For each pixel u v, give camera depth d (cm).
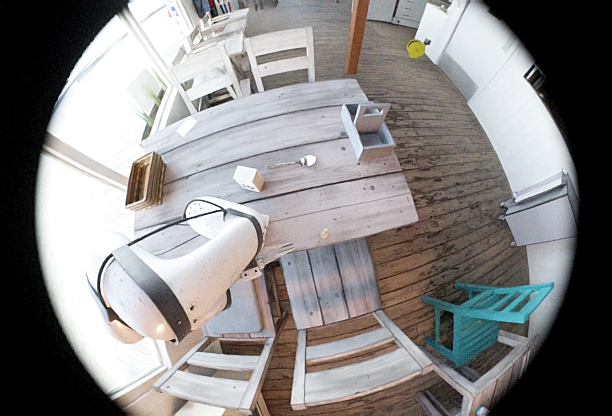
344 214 55.8
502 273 109.7
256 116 67.7
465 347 61.7
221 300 32.5
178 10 84.3
